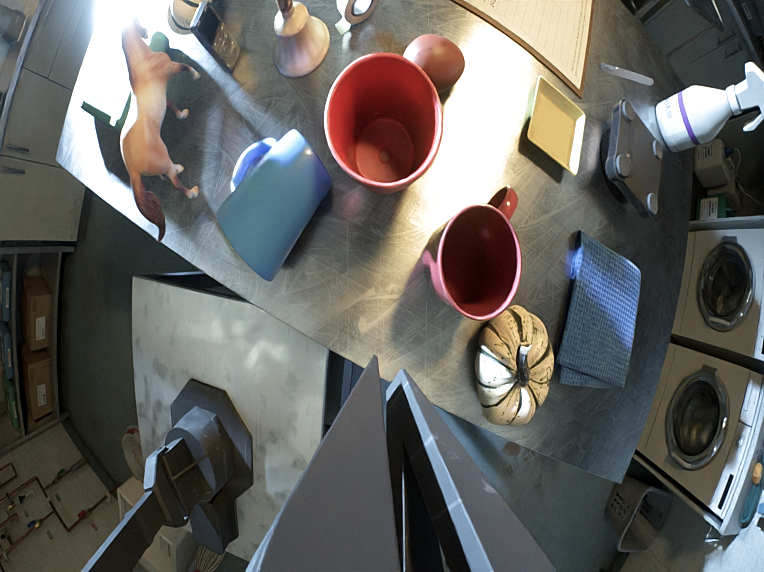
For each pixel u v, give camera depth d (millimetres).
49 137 680
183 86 315
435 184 327
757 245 535
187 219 331
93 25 681
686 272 1135
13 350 702
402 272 336
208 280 725
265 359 459
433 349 343
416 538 63
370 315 340
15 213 555
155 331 457
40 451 901
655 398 1216
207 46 248
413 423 72
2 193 427
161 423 474
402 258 335
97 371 1294
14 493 485
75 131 314
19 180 536
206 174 327
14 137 421
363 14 298
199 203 330
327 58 314
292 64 302
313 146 324
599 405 349
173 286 450
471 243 327
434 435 65
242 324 454
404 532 62
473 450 1296
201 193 329
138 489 1121
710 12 253
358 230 332
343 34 311
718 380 732
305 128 323
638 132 268
